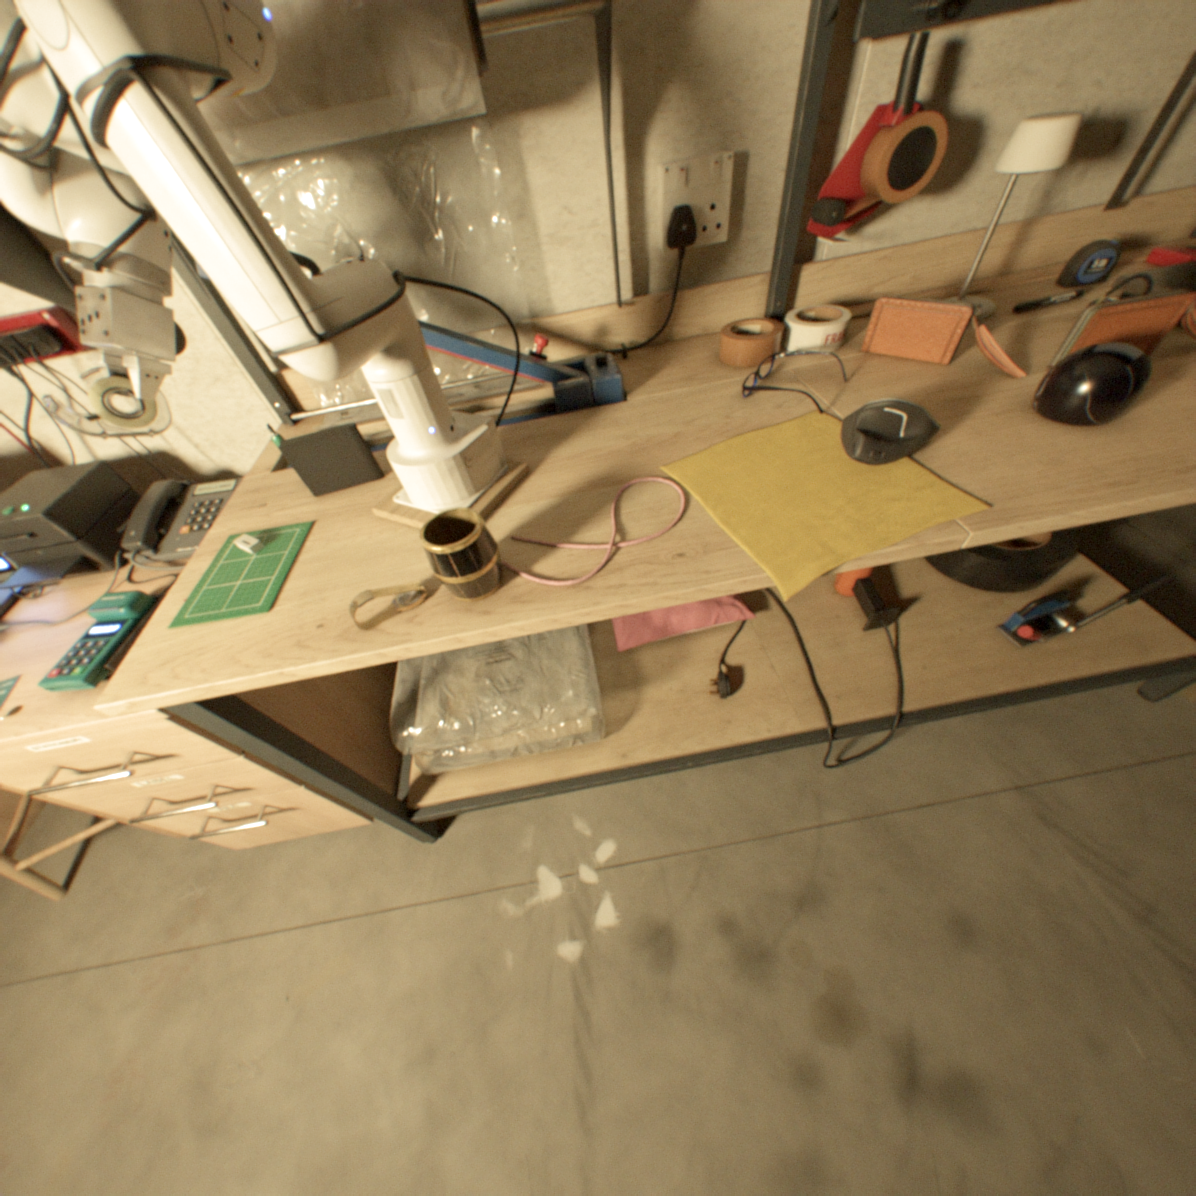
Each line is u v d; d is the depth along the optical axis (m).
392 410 0.539
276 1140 0.862
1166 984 0.839
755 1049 0.855
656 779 1.205
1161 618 1.095
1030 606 1.061
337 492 0.726
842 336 0.803
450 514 0.504
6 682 0.723
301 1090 0.903
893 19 0.644
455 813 1.053
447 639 0.496
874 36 0.654
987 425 0.612
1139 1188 0.702
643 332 0.921
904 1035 0.841
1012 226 0.873
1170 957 0.861
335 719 1.069
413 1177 0.809
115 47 0.273
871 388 0.714
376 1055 0.922
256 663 0.507
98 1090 0.944
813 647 1.171
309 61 0.526
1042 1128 0.752
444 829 1.194
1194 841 0.969
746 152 0.764
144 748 0.740
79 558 0.834
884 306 0.735
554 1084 0.861
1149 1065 0.780
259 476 0.797
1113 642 1.071
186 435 0.977
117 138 0.302
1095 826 1.010
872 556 0.495
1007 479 0.538
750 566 0.503
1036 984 0.862
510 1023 0.926
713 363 0.848
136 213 0.456
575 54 0.656
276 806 0.999
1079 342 0.640
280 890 1.150
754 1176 0.759
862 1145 0.765
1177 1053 0.784
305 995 1.002
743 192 0.803
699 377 0.818
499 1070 0.883
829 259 0.879
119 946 1.116
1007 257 0.914
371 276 0.447
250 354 0.824
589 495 0.629
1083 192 0.879
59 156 0.420
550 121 0.703
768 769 1.183
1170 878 0.935
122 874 1.231
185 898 1.169
